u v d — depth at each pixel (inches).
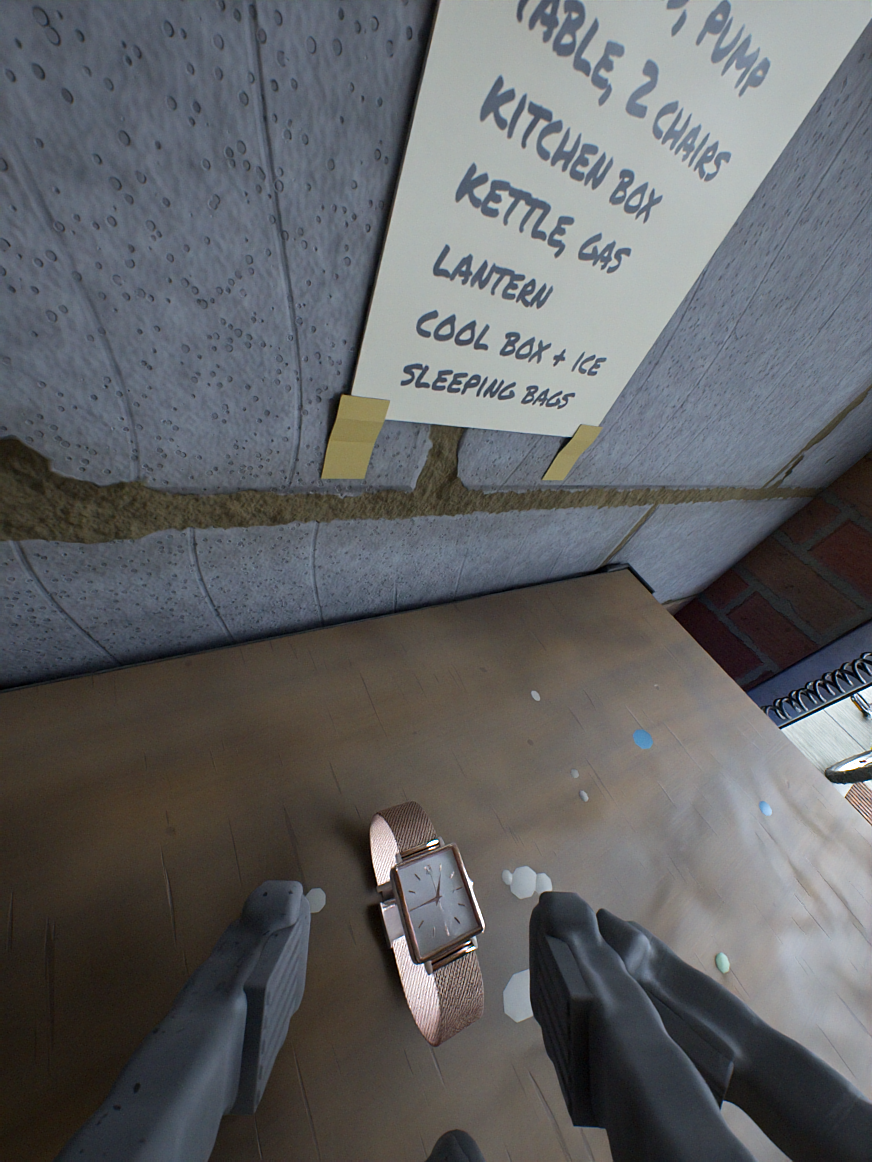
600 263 6.34
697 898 8.69
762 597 26.65
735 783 11.18
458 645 10.99
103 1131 2.66
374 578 9.98
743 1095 4.16
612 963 4.54
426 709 9.40
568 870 8.15
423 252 5.12
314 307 5.12
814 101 5.97
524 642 11.94
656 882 8.61
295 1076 5.28
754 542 25.50
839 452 19.63
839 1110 3.75
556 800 9.04
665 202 6.08
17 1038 4.76
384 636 10.34
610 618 14.18
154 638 8.11
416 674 9.93
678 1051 3.43
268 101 3.73
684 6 4.49
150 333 4.58
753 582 26.94
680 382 9.73
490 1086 5.82
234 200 4.10
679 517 16.34
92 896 5.70
